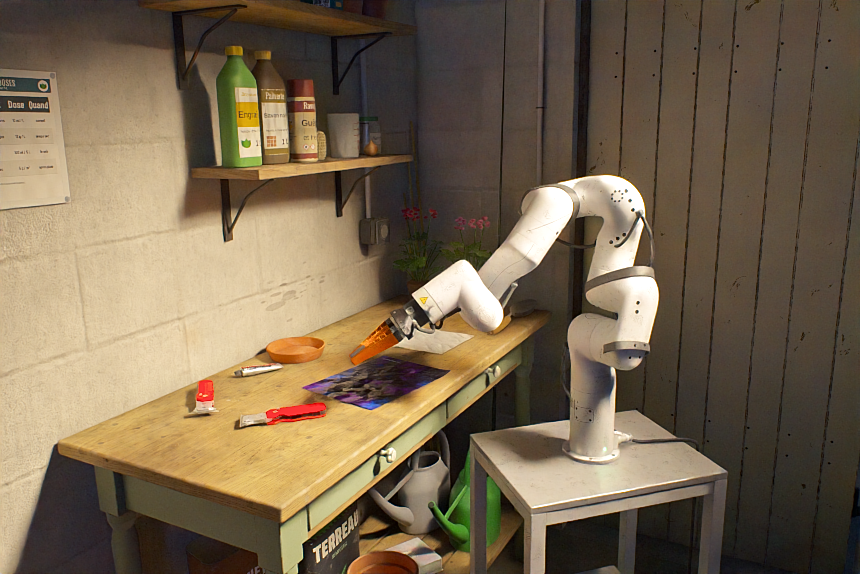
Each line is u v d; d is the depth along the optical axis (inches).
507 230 94.90
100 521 58.27
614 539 98.07
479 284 56.58
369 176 86.97
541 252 57.07
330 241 82.76
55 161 51.85
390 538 86.88
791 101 79.10
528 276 94.91
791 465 87.06
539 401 98.06
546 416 98.02
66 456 55.02
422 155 98.57
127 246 58.26
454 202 97.82
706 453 91.68
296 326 78.47
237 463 49.80
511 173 92.94
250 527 49.10
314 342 74.35
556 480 57.70
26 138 49.80
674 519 95.56
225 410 59.02
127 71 56.72
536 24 87.44
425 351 72.83
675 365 91.23
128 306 58.79
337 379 65.43
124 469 50.59
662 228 88.48
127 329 58.93
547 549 96.15
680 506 94.79
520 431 66.83
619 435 62.21
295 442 52.90
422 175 99.24
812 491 86.53
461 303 56.53
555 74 87.64
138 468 49.81
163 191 61.04
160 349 62.14
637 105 86.87
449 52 93.56
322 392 62.36
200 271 65.47
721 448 90.65
